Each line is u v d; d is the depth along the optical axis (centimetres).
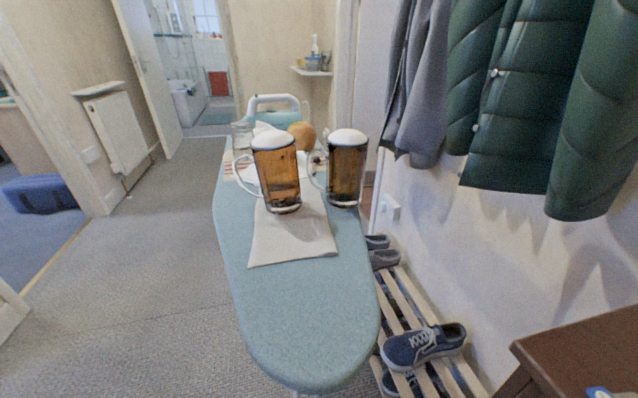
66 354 110.2
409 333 87.7
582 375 27.6
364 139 48.8
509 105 46.3
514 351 30.8
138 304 131.8
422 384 79.7
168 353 111.3
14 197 189.7
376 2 168.8
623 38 28.1
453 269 93.2
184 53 490.9
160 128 276.4
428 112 77.0
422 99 75.8
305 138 77.9
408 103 79.0
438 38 70.1
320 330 31.5
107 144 200.9
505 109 46.8
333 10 185.6
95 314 126.5
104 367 106.0
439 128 78.5
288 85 276.5
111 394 97.9
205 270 152.4
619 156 35.8
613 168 37.0
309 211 53.8
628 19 27.3
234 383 101.9
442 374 82.3
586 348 30.1
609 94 31.3
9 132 192.5
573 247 54.7
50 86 160.3
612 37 28.9
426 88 74.5
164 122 290.7
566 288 57.1
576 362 28.7
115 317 125.3
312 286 37.2
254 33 244.7
